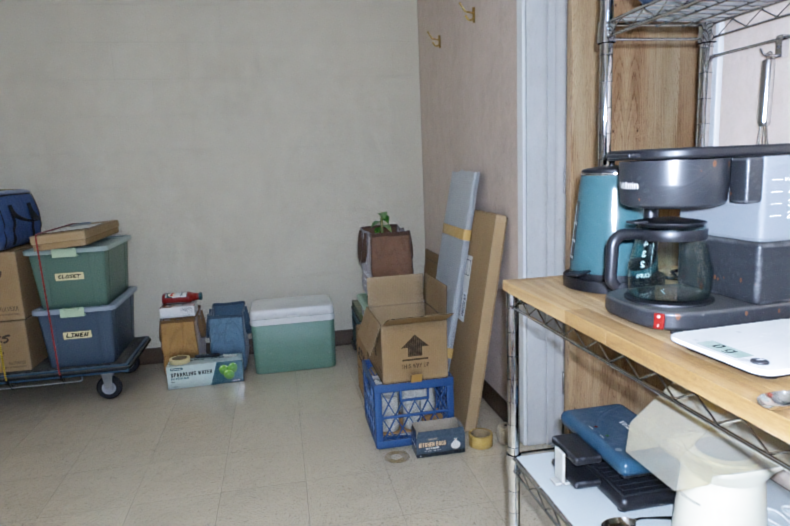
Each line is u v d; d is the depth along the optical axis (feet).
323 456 7.714
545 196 7.245
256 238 11.793
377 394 7.660
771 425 1.812
